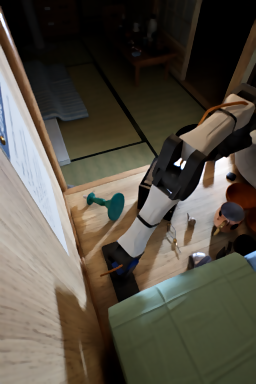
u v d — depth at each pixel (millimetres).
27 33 3434
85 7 3797
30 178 295
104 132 2278
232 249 758
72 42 3484
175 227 803
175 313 390
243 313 393
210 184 917
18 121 348
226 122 460
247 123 511
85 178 1931
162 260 734
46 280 212
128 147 2157
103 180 920
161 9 2833
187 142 444
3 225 148
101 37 3605
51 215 378
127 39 2788
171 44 2826
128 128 2318
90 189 894
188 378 341
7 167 204
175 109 2519
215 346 364
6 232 150
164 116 2443
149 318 384
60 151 2006
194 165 425
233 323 383
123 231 791
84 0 3724
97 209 842
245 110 468
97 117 2417
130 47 2661
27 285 157
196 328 378
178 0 2495
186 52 2583
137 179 926
